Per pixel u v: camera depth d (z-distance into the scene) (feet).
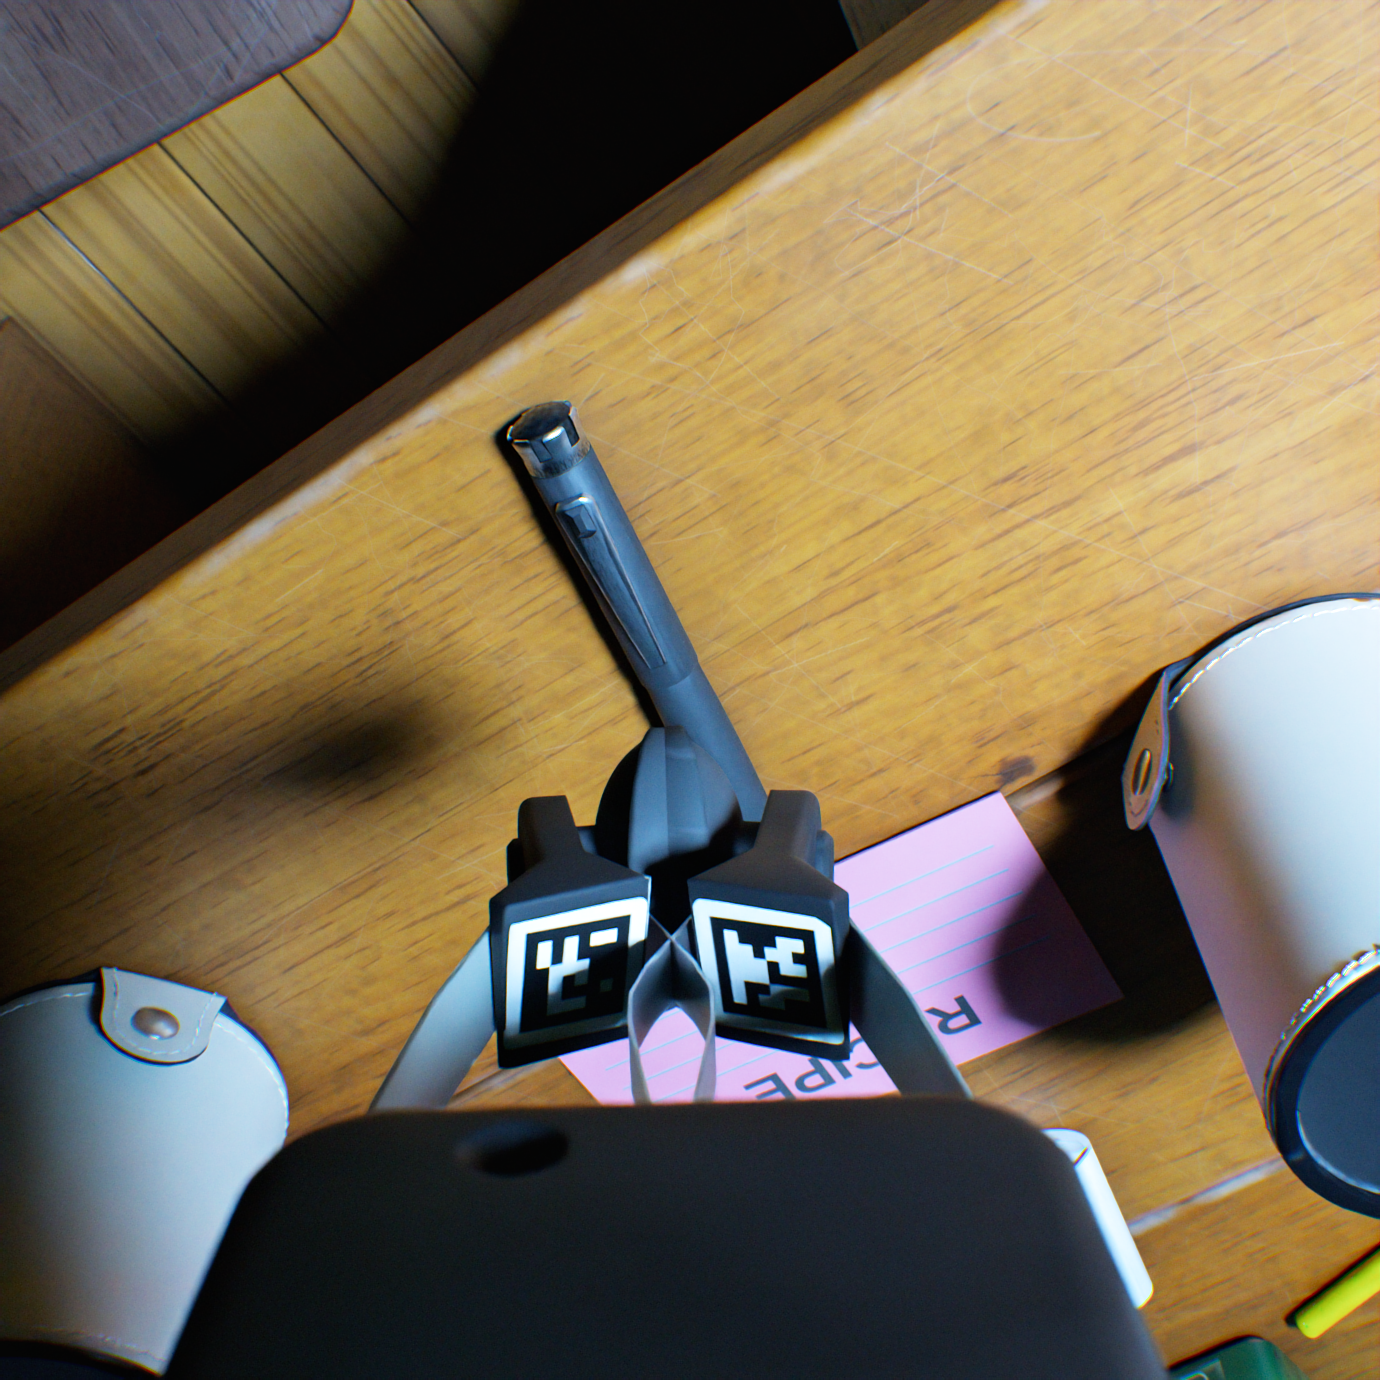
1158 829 1.308
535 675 1.288
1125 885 1.434
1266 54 1.058
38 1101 1.326
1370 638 1.230
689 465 1.196
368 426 1.202
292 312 3.719
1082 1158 1.560
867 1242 0.269
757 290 1.127
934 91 1.061
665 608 1.220
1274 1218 1.686
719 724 1.275
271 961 1.434
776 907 0.728
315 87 3.456
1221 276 1.138
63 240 3.604
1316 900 1.094
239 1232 0.278
